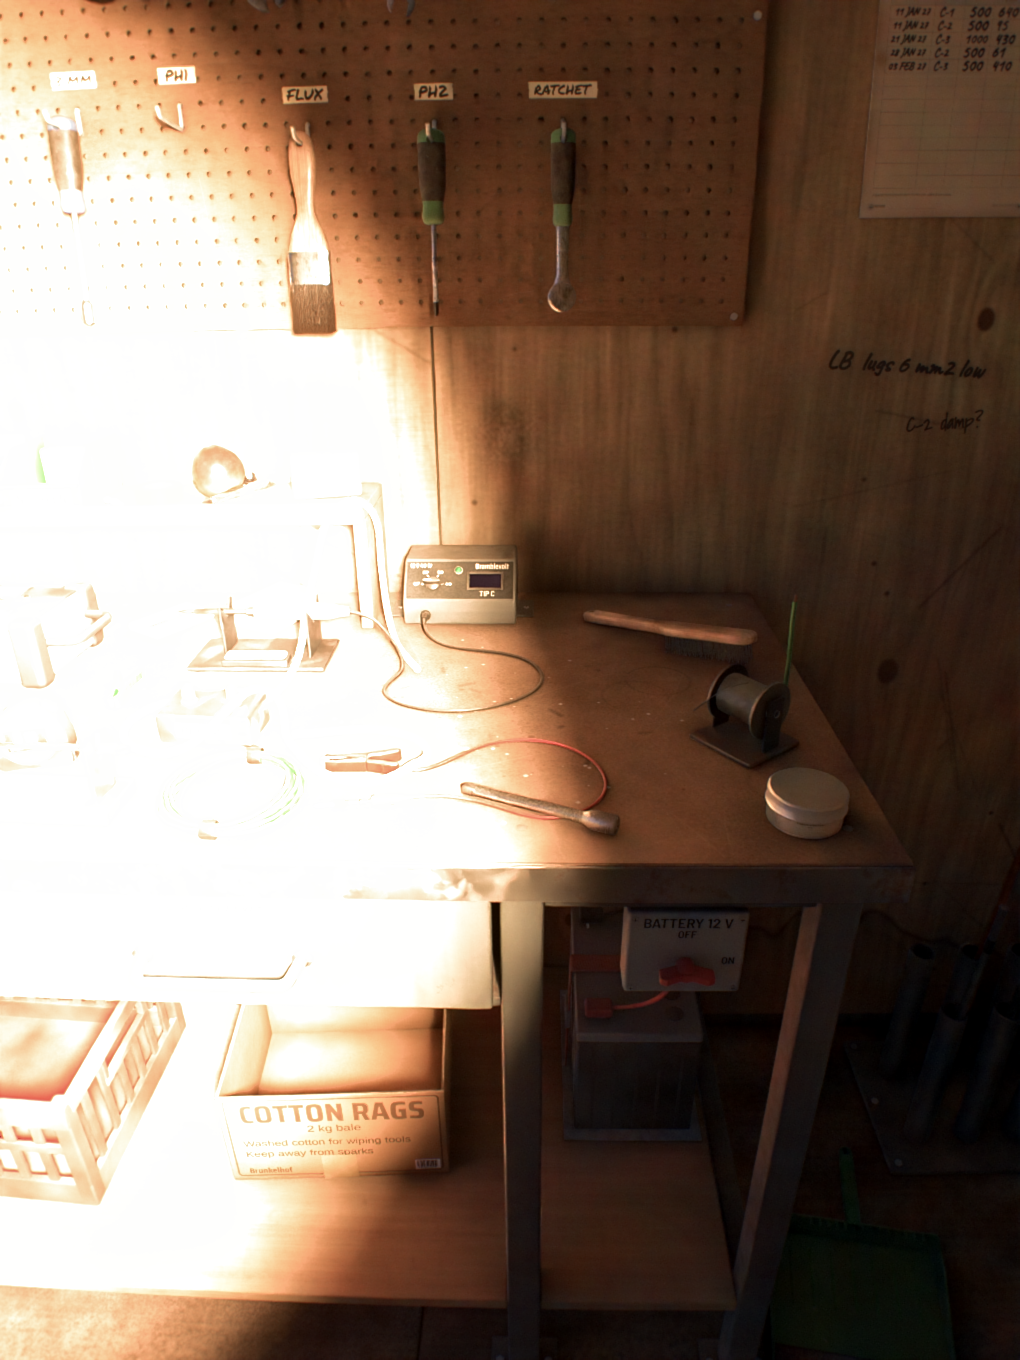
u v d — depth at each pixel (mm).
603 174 1041
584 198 1053
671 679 1028
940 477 1209
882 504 1228
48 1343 1167
